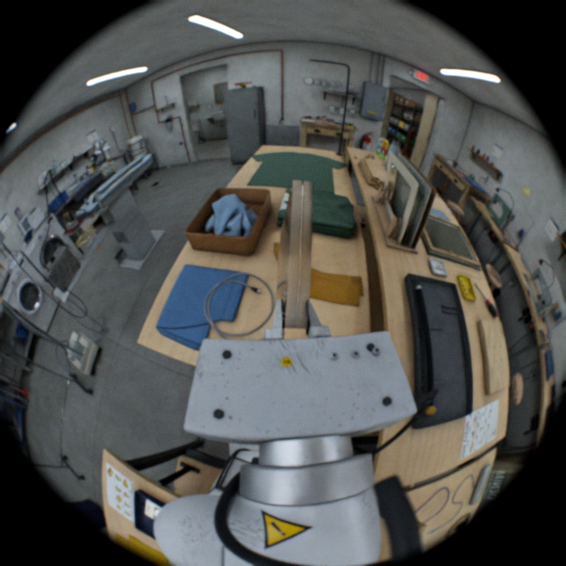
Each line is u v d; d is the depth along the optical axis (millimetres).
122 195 1334
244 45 1335
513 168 756
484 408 279
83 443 630
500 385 284
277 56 1529
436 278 597
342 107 2155
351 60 1367
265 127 2733
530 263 783
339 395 96
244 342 128
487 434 208
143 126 2601
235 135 2644
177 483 545
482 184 1553
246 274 691
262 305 639
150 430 928
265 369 112
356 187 2681
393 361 109
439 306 525
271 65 1691
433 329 478
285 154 1413
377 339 125
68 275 901
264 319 611
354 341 125
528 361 593
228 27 648
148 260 1857
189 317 596
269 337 141
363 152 1377
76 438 625
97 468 520
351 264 735
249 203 954
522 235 895
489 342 393
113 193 1193
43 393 727
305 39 1136
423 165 2571
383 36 522
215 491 167
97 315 1449
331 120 2311
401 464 265
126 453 747
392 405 85
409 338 476
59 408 735
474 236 1956
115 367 1178
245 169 1242
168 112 2416
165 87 1905
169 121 2519
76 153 1490
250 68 1753
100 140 1813
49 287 1292
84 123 1285
